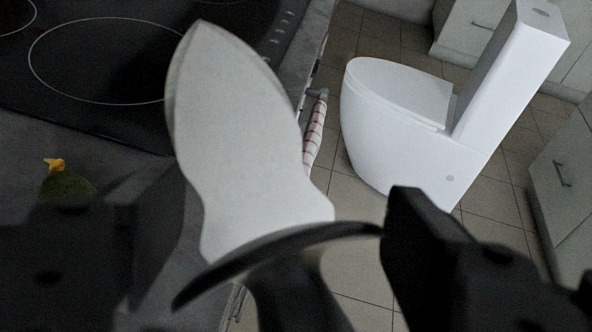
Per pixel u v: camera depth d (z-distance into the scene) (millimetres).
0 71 473
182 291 91
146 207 80
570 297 69
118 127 452
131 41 576
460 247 78
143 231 80
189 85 108
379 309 1432
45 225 60
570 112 2870
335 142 2033
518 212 1969
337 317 99
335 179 1846
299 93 589
